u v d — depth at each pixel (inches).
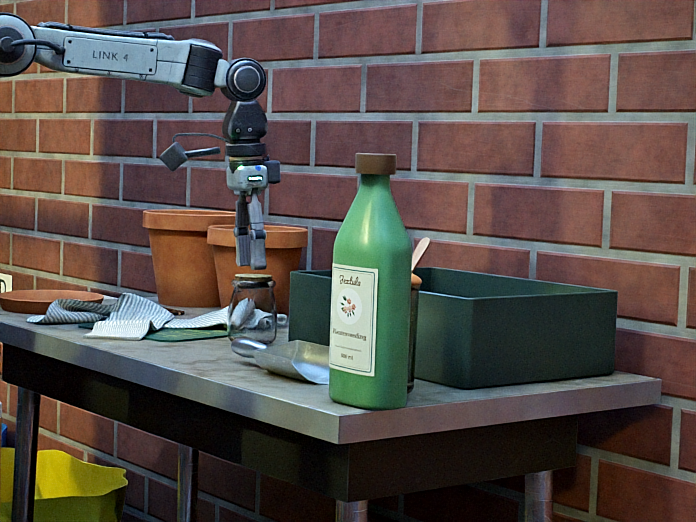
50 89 103.02
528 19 64.43
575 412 54.86
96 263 97.91
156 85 90.97
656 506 59.07
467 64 67.72
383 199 48.53
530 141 64.48
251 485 83.15
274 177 63.56
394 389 48.46
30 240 106.15
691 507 57.63
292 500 79.88
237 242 64.52
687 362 57.65
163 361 57.98
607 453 61.16
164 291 78.21
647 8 58.94
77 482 97.90
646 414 59.40
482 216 67.09
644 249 59.32
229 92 62.18
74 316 68.98
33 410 74.09
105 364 60.55
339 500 51.51
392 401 48.46
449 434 54.03
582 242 62.08
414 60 70.79
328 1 76.33
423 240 53.69
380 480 52.05
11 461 101.34
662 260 58.57
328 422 48.02
